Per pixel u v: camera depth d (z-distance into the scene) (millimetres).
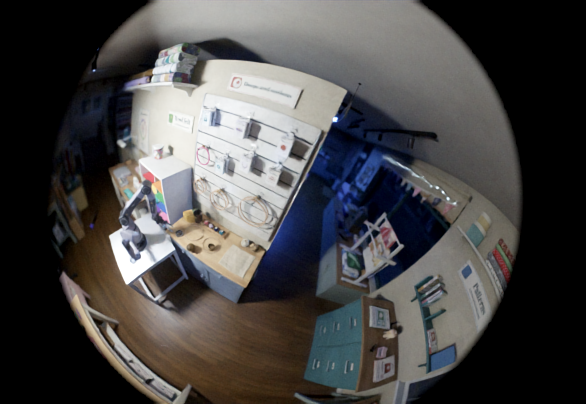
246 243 1212
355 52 408
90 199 906
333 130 7105
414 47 137
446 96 217
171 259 1320
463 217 607
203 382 390
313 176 6237
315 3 150
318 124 695
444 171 1008
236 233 1322
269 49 708
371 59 396
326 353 871
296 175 857
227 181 1031
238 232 1304
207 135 884
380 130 1707
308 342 1191
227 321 1150
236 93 708
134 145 1281
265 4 189
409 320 690
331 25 268
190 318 977
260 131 783
